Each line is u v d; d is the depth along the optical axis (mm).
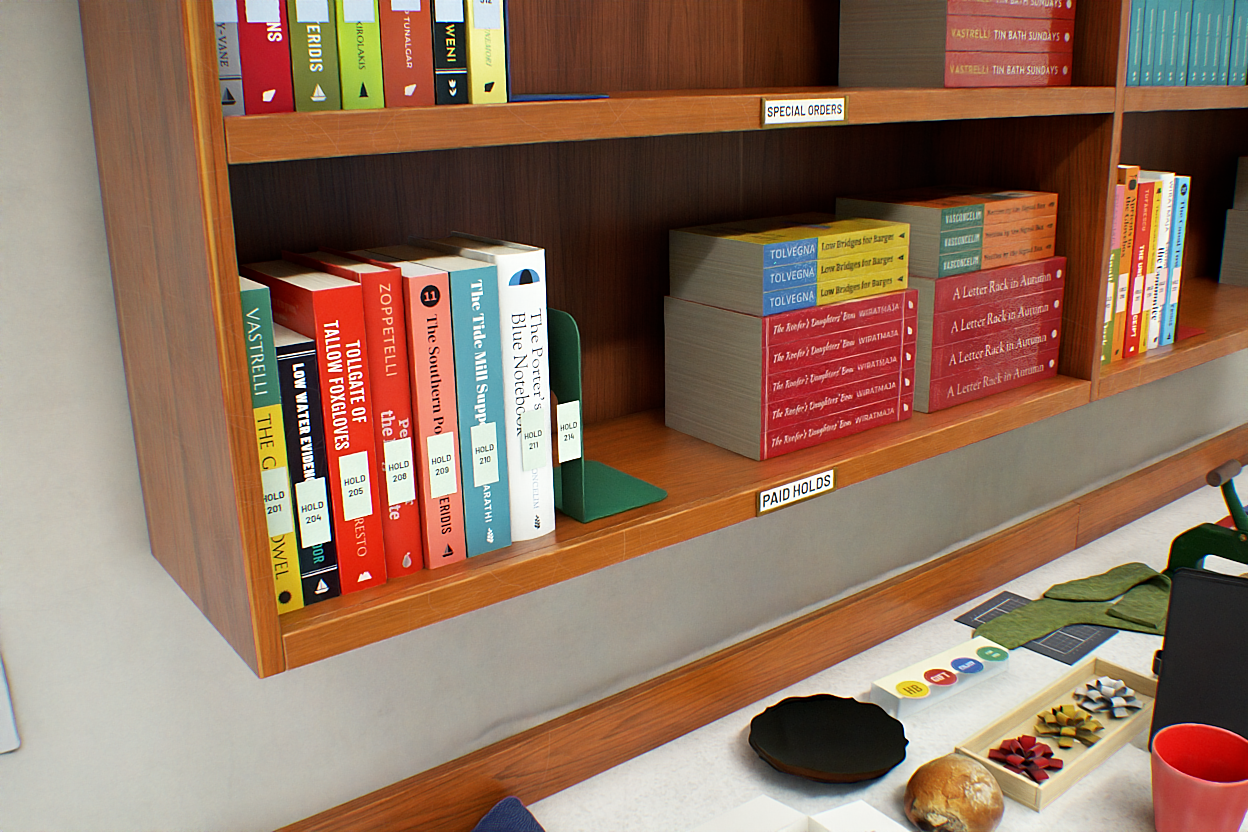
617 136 796
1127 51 1231
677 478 986
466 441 809
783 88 1143
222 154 631
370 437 761
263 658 711
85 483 861
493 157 1012
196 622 941
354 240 947
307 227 920
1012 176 1295
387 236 965
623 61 1076
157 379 780
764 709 1365
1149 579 1656
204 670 953
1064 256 1261
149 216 722
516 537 859
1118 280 1316
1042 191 1268
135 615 907
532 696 1184
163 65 643
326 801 1055
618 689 1259
